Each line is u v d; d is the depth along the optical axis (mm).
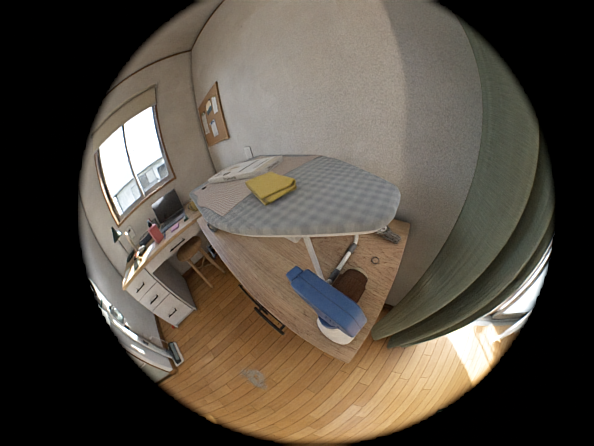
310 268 355
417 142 298
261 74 418
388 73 233
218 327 764
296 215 197
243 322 832
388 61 210
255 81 454
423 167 321
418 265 491
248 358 580
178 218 870
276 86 426
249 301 994
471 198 140
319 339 208
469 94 133
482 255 108
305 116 446
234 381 381
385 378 382
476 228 124
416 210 396
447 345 386
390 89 259
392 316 419
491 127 68
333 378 463
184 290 930
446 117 213
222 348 610
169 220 878
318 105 397
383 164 392
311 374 501
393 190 210
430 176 320
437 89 186
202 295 1012
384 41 173
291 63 338
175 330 603
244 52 369
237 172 365
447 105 193
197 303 928
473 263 124
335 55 264
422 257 461
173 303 661
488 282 112
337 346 191
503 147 57
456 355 269
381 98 287
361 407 220
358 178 259
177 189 1036
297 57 315
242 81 486
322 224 176
